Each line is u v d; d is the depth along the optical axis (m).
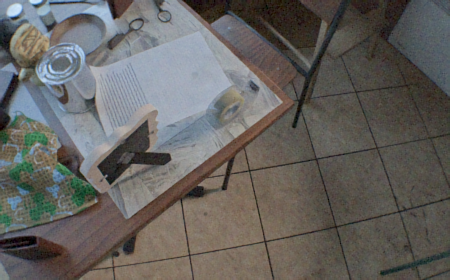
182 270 1.338
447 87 1.490
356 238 1.401
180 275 1.330
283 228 1.416
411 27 1.472
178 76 0.812
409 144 1.587
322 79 1.725
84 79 0.701
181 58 0.834
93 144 0.737
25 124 0.734
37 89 0.795
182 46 0.850
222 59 0.836
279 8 1.920
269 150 1.558
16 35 0.660
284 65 1.193
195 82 0.806
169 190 0.702
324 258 1.366
